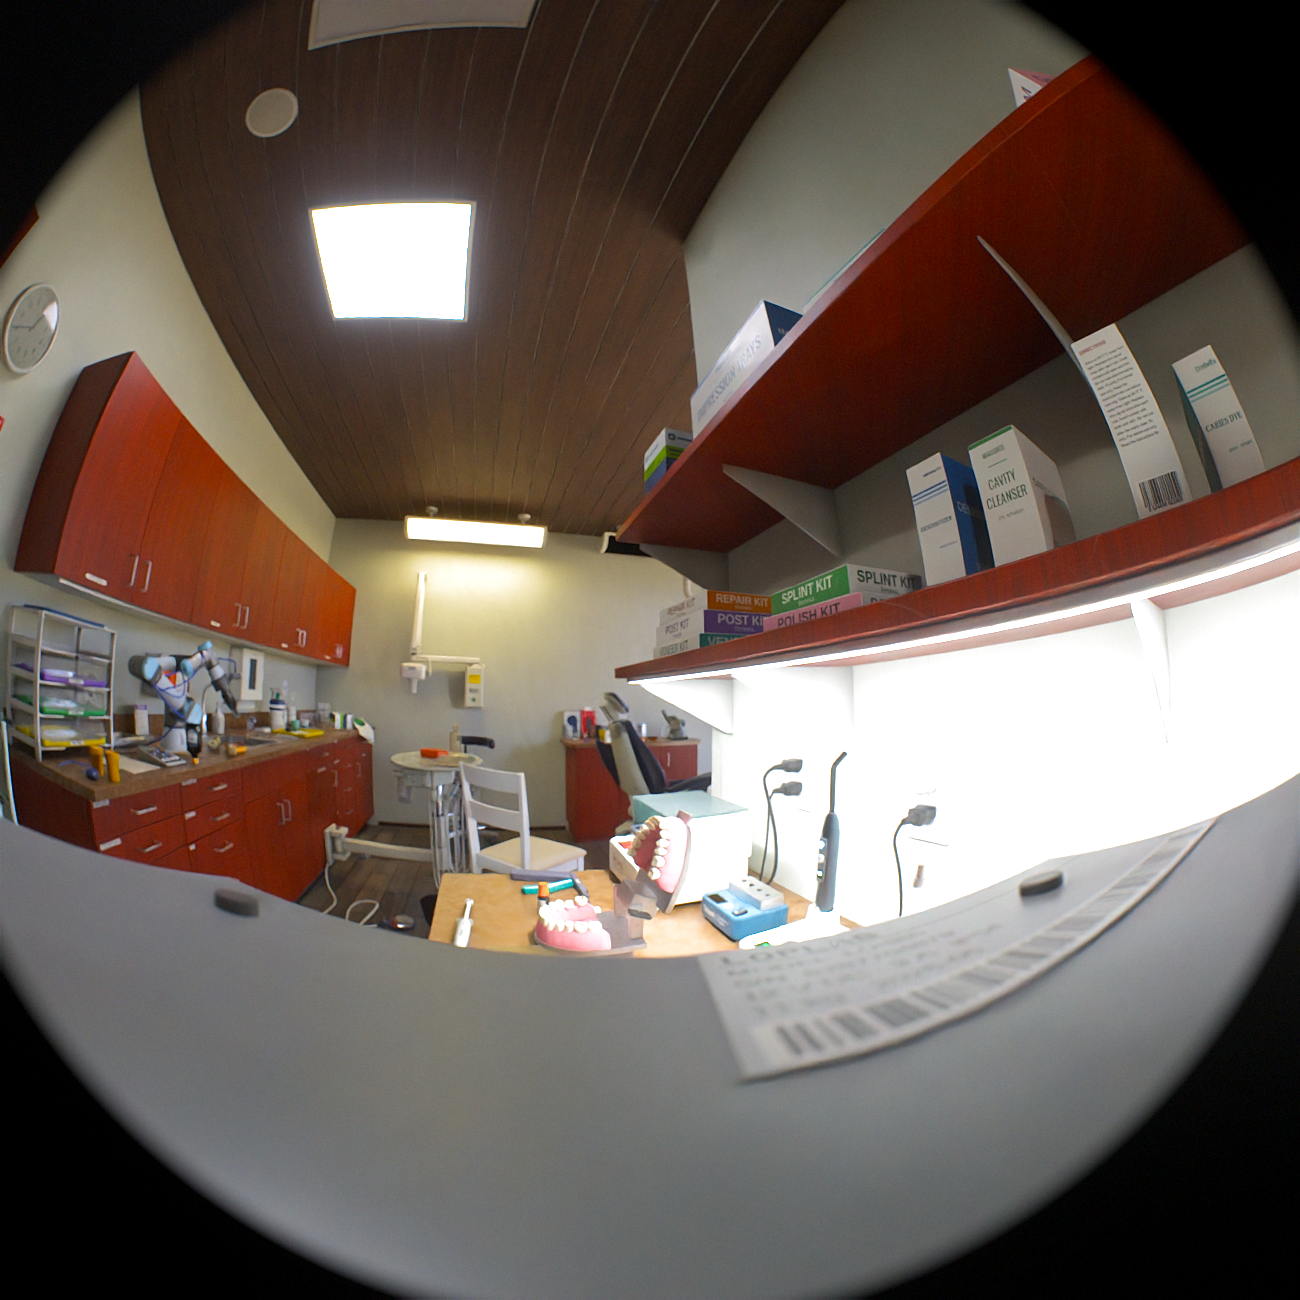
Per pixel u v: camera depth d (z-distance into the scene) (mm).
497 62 508
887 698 529
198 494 1179
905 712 497
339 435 2379
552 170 953
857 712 580
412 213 1018
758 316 484
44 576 452
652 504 729
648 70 583
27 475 355
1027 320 243
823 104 479
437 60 448
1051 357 273
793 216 680
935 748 443
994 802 350
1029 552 224
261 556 1817
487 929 517
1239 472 61
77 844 359
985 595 190
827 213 580
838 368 379
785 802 703
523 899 634
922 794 423
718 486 659
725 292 995
